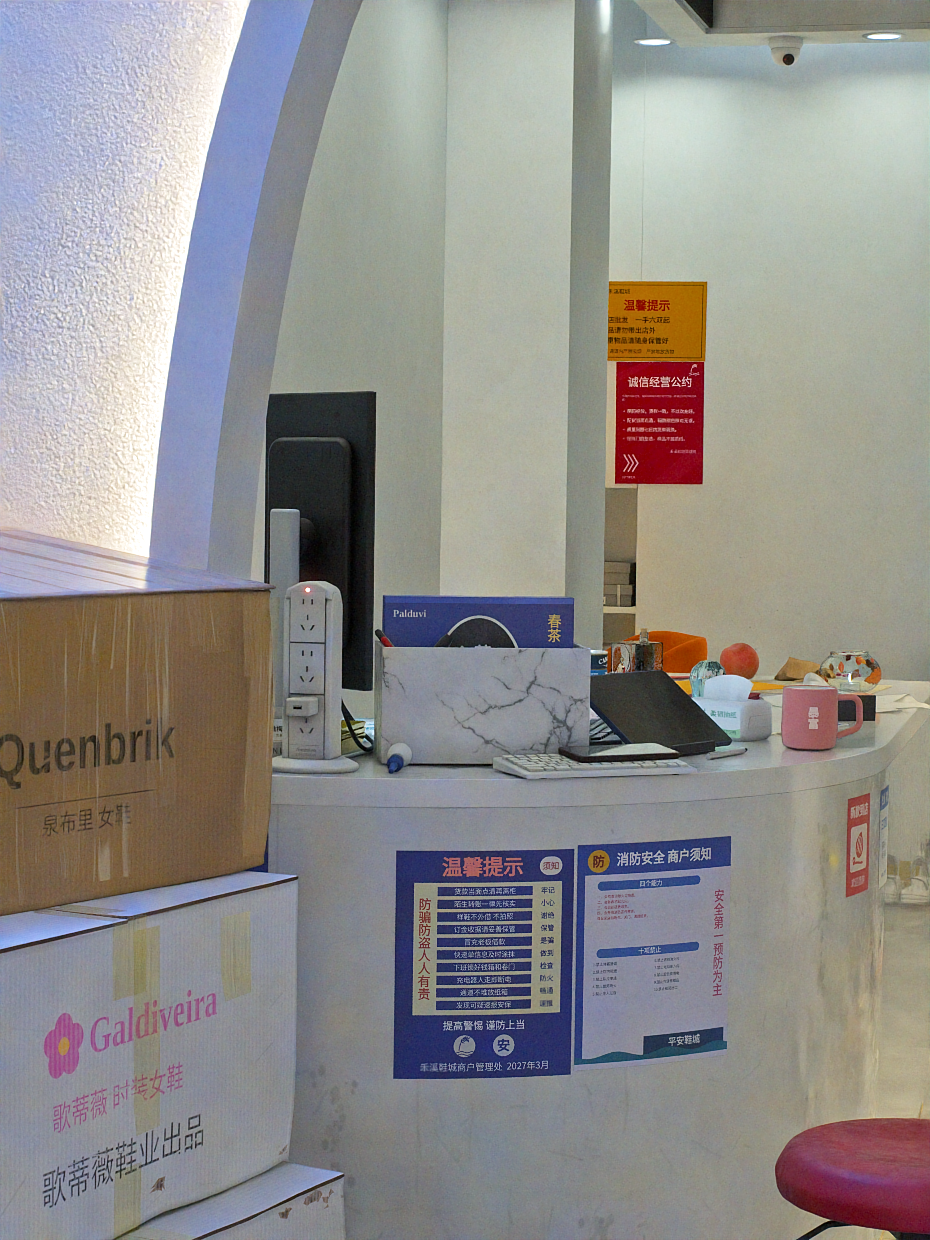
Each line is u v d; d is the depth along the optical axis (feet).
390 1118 11.986
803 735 13.374
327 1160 12.010
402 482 23.097
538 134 24.045
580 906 12.080
